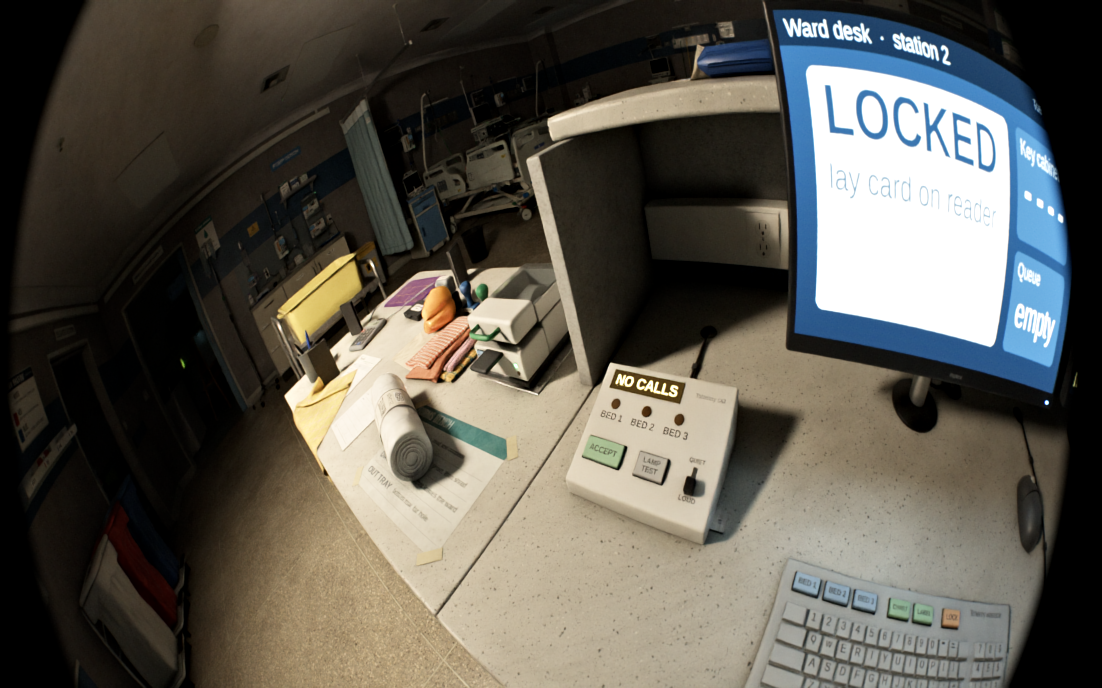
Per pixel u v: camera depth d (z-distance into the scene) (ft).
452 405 2.409
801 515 1.064
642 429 1.489
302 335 5.068
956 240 0.490
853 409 1.235
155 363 13.082
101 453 5.208
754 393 1.594
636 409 1.553
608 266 2.084
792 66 0.750
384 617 3.979
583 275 1.894
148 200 5.783
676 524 1.220
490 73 20.685
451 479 1.897
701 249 2.225
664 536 1.279
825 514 1.008
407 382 2.861
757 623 0.883
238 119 8.022
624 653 1.007
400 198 16.242
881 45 0.479
